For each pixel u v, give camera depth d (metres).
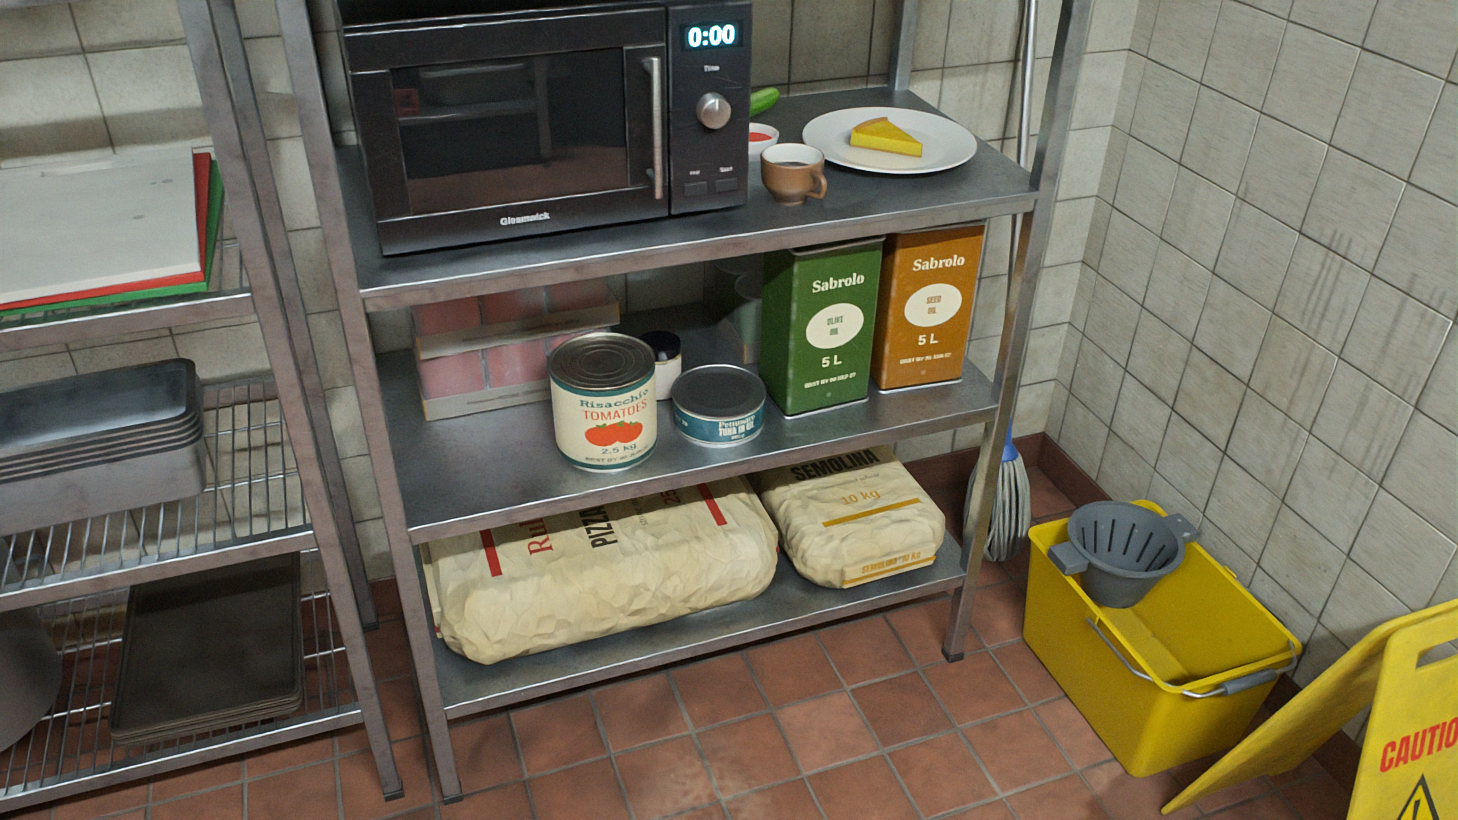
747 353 1.898
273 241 1.719
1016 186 1.617
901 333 1.784
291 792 1.907
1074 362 2.483
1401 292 1.659
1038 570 2.096
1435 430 1.645
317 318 1.854
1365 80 1.647
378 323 1.898
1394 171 1.630
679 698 2.093
